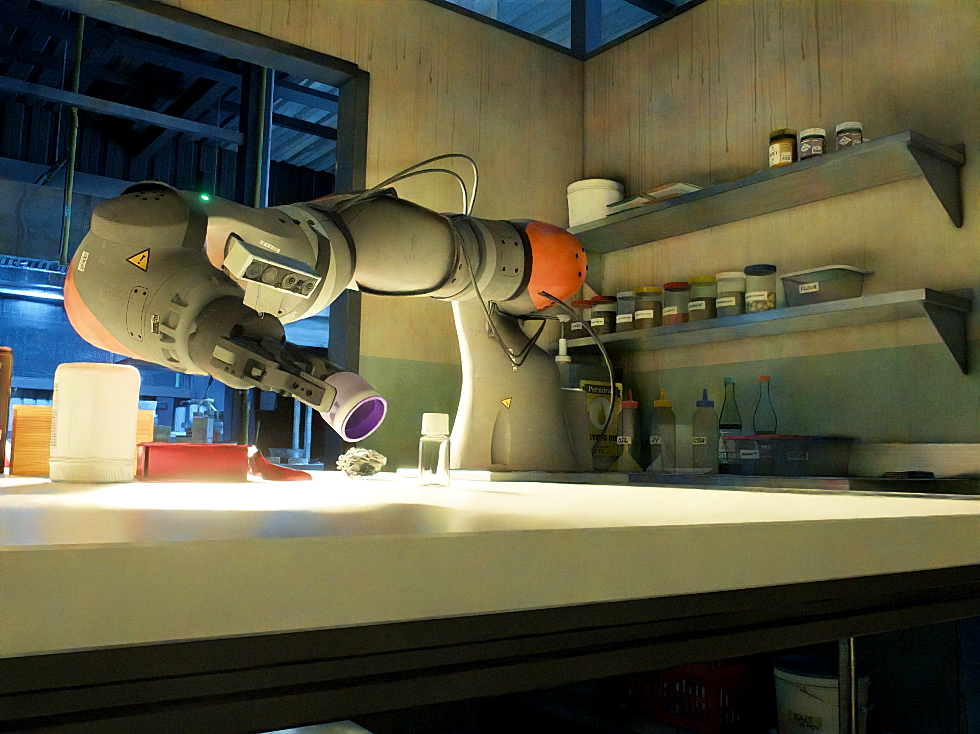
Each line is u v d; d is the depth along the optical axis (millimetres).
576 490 981
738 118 2885
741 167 2860
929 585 564
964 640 1825
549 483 1323
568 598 384
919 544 543
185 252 841
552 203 3354
